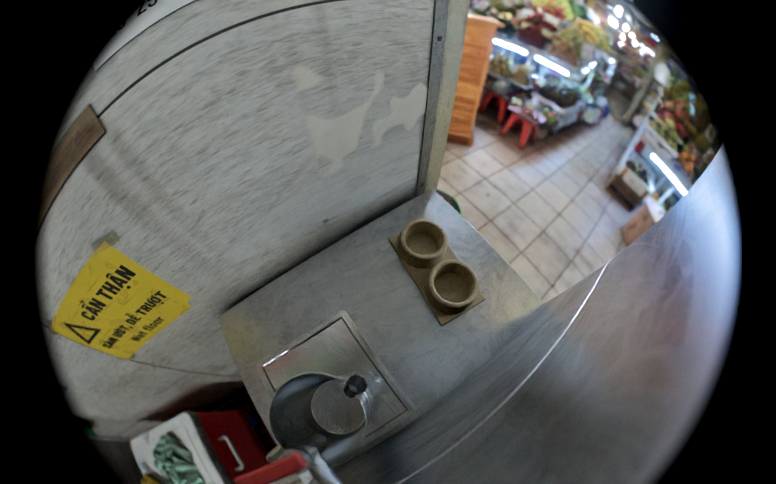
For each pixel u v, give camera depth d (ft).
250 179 0.950
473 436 0.511
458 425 0.656
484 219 4.960
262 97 0.703
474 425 0.575
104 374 0.832
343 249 1.598
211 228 0.980
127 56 0.221
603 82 7.374
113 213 0.530
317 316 1.379
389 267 1.532
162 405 1.769
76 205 0.350
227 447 1.705
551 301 1.195
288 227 1.349
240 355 1.242
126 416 1.314
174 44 0.328
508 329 1.319
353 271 1.520
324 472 0.449
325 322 1.304
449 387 1.174
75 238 0.397
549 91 5.579
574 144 6.834
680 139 2.845
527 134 5.877
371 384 1.150
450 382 1.188
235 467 1.556
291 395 0.866
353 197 1.517
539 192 5.423
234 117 0.691
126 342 0.914
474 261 1.546
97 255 0.532
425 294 1.429
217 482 1.210
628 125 9.398
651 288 0.341
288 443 0.690
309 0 0.478
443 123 1.468
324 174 1.221
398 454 0.715
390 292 1.451
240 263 1.289
